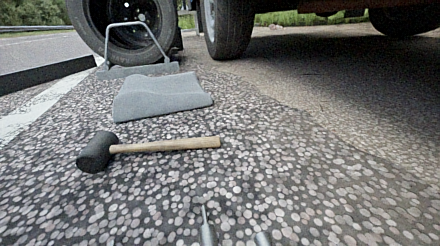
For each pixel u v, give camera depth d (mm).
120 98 623
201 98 646
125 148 420
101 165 386
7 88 999
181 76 939
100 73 1090
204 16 1448
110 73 1101
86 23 995
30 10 36414
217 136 445
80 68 1386
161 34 1095
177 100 636
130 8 1523
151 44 1126
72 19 972
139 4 1516
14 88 1027
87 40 1029
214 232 251
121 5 1467
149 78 927
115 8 1421
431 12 1340
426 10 1381
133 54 1120
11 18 31206
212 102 647
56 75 1230
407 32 1502
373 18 1736
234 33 1043
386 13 1650
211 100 648
